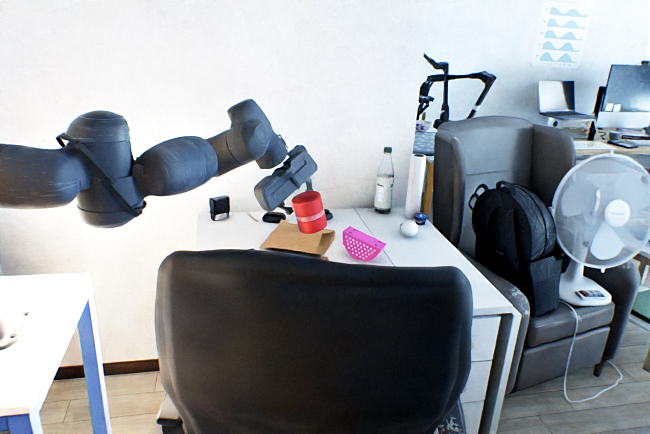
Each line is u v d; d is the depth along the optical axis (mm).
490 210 2084
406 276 807
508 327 1551
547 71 3874
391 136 2128
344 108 2046
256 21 1865
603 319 2180
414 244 1866
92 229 2019
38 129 1850
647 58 4002
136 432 1969
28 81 1788
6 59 1750
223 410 939
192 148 1033
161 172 969
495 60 3760
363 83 2025
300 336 821
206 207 2080
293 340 824
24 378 918
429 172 2868
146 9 1780
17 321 1053
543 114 3685
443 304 820
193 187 1051
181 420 1118
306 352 835
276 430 961
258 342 832
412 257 1767
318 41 1933
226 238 1839
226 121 1972
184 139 1046
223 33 1857
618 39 3896
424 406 902
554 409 2194
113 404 2099
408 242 1879
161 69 1859
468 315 843
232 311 815
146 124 1917
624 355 2574
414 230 1890
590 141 3578
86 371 1337
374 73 2019
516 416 2145
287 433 963
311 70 1967
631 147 3441
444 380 875
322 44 1940
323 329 817
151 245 2091
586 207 1979
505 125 2414
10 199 867
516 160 2466
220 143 1279
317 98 2010
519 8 3656
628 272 2188
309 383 860
